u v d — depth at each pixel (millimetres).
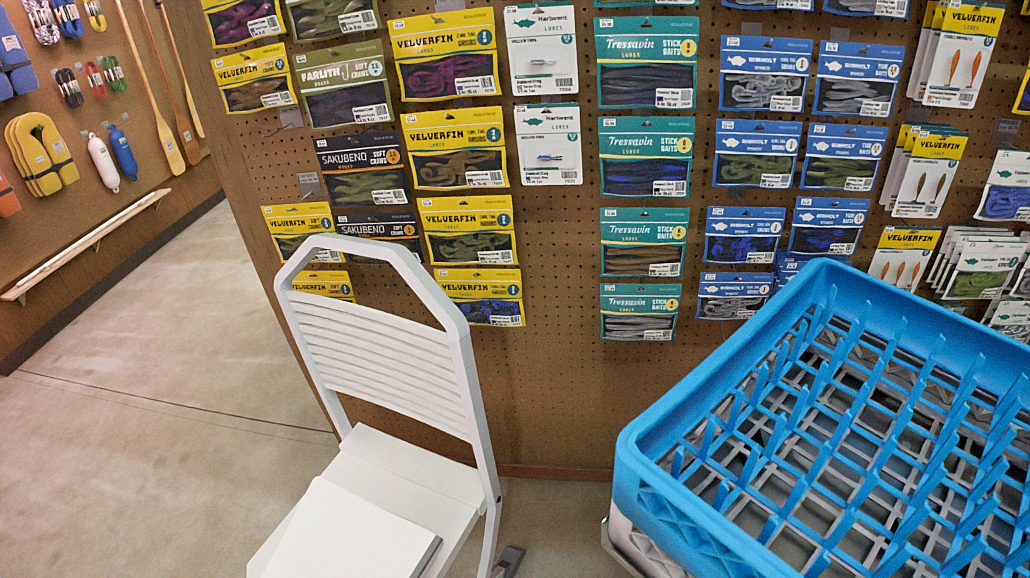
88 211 2460
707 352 1030
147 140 2894
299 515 752
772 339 624
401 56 697
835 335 951
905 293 559
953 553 344
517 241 942
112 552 1171
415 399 838
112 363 1998
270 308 2293
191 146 3265
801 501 514
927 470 419
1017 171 606
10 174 1946
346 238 730
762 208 743
